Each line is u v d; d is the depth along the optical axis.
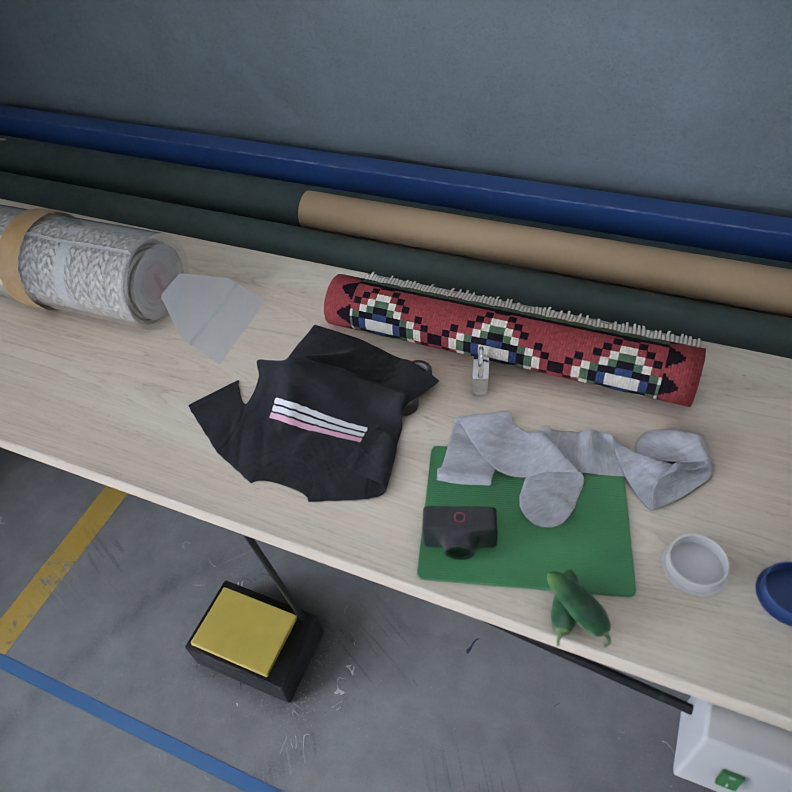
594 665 0.907
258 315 1.263
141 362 1.208
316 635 1.625
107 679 1.647
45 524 1.960
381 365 1.146
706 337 1.154
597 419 1.035
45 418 1.139
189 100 1.693
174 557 1.852
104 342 1.251
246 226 1.458
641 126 1.304
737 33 1.134
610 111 1.307
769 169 1.268
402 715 1.533
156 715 1.581
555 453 0.978
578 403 1.059
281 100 1.585
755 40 1.131
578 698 1.524
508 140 1.433
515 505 0.944
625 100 1.281
